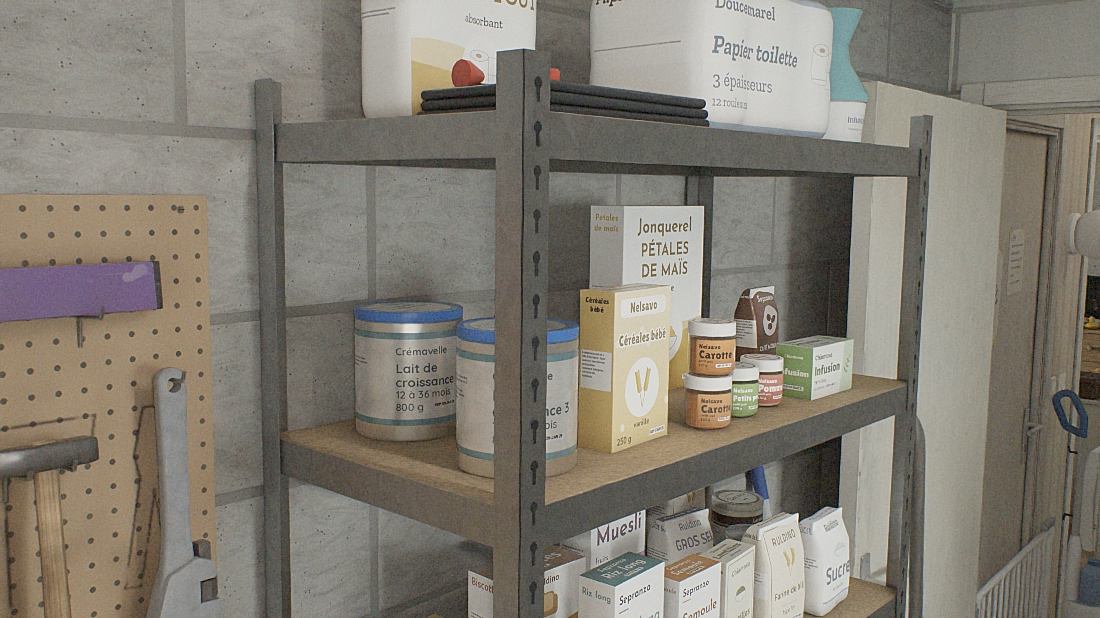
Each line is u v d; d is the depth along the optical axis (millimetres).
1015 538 3539
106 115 1019
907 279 1562
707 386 1215
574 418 1040
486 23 1186
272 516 1178
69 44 986
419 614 1401
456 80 1059
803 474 2228
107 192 1026
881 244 1990
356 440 1157
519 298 879
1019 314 3355
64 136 990
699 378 1217
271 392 1158
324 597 1276
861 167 1359
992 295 2581
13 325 942
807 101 1375
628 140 975
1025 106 2520
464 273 1408
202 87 1093
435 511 985
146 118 1050
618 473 1035
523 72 855
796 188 2093
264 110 1123
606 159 952
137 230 1023
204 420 1097
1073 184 3593
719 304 1909
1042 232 3457
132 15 1030
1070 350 3752
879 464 2080
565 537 956
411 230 1329
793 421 1282
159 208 1038
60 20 978
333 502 1273
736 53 1242
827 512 1536
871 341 1992
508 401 899
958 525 2524
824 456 2301
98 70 1009
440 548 1419
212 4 1094
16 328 944
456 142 923
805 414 1323
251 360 1167
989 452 3248
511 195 876
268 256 1140
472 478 1011
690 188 1788
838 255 2262
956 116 2261
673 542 1527
